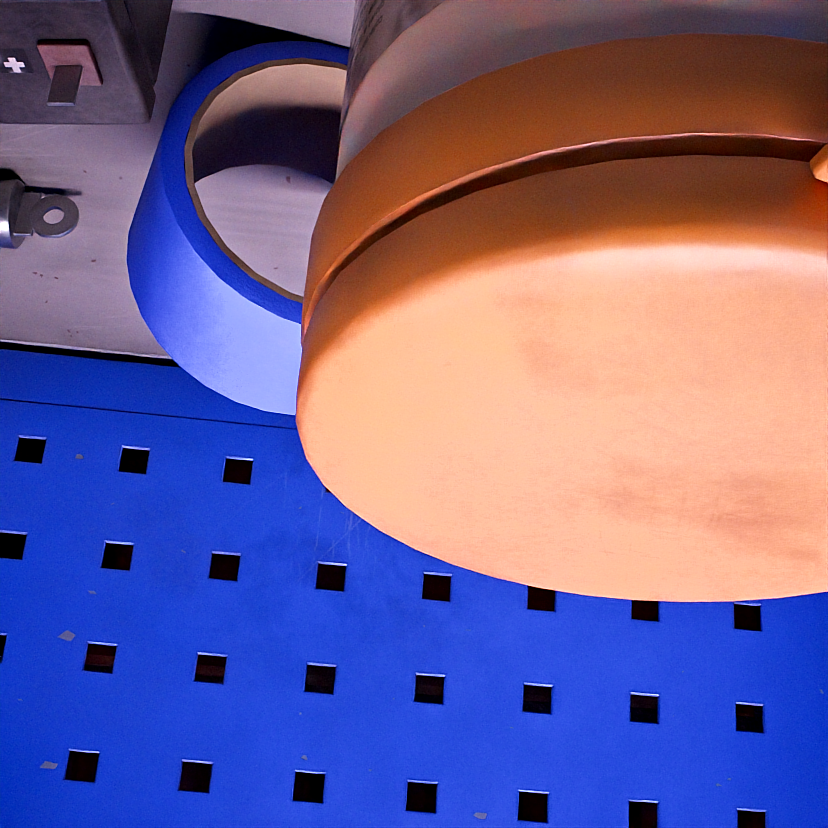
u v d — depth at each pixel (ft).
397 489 0.821
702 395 0.702
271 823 1.627
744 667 1.760
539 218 0.631
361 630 1.734
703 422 0.726
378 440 0.769
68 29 1.089
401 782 1.661
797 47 0.646
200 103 1.255
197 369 1.314
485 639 1.744
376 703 1.698
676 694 1.737
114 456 1.798
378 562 1.772
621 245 0.616
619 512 0.826
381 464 0.794
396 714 1.694
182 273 1.230
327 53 1.326
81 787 1.624
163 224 1.227
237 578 1.747
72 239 1.641
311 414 0.764
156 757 1.646
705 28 0.662
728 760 1.709
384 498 0.833
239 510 1.784
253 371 1.281
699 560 0.881
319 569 1.924
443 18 0.736
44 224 1.533
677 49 0.647
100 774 1.632
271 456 1.818
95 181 1.542
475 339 0.672
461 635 1.743
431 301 0.660
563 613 1.767
